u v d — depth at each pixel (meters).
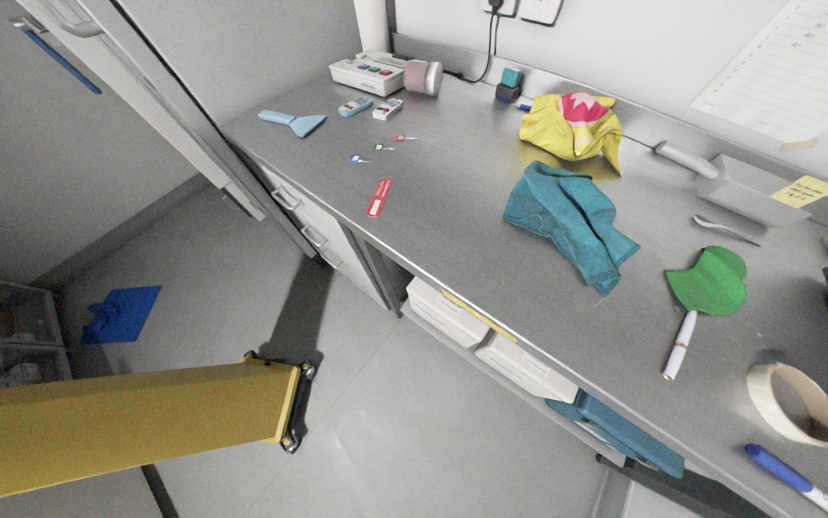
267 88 0.545
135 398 0.384
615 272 0.275
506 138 0.438
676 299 0.268
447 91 0.544
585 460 0.842
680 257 0.302
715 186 0.342
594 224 0.303
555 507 0.766
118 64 0.593
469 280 0.282
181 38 0.370
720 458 0.181
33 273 1.082
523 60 0.508
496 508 0.770
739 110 0.340
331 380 1.007
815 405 0.194
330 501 0.774
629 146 0.447
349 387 0.995
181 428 0.463
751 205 0.320
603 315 0.259
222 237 1.410
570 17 0.398
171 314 1.134
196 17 0.370
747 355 0.230
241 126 0.473
